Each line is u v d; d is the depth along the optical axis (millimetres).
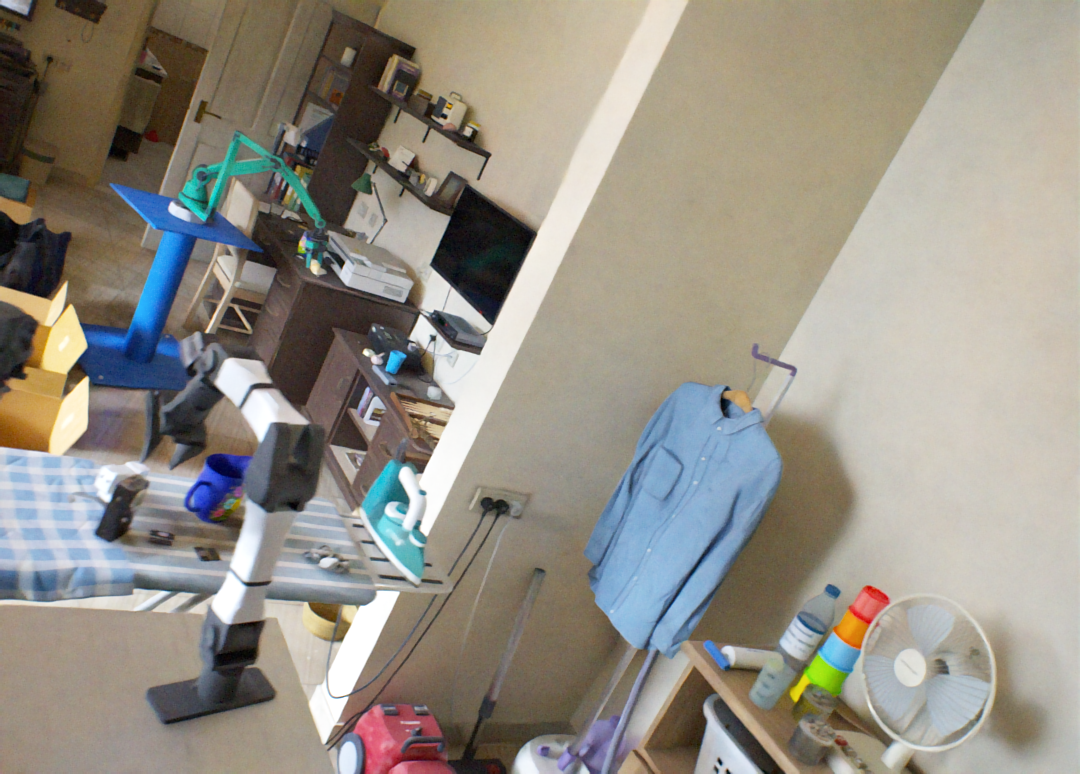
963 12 2497
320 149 5970
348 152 5642
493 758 2903
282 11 5841
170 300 4391
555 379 2450
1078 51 2271
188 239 4286
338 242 4722
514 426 2461
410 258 4996
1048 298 2196
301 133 6000
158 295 4342
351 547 1996
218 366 1454
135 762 1261
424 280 4787
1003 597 2127
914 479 2368
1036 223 2259
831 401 2623
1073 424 2088
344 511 4023
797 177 2504
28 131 6490
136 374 4319
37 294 4285
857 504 2483
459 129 4868
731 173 2394
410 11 5769
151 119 9326
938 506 2300
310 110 6020
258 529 1352
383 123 5656
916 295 2480
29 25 6204
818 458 2615
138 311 4380
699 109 2257
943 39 2510
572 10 4220
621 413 2618
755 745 2443
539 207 4076
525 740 3114
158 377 4393
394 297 4651
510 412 2433
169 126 9432
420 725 2621
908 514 2360
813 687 2164
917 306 2470
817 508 2581
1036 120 2318
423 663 2729
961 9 2489
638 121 2195
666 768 2335
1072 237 2182
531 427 2490
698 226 2427
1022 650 2069
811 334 2731
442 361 4466
